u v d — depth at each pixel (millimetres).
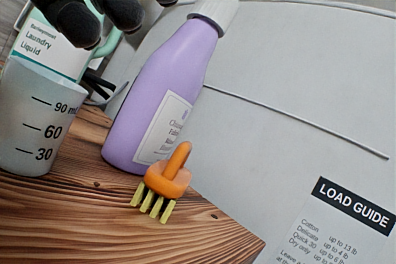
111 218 116
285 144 253
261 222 241
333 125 221
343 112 216
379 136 182
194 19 217
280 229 224
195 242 139
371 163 182
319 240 192
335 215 191
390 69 186
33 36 201
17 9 331
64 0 58
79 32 62
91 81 505
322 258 183
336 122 219
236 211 265
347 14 235
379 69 195
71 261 67
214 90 347
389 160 169
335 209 193
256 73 308
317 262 184
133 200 146
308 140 236
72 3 60
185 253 119
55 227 79
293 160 241
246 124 294
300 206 219
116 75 624
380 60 196
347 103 215
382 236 151
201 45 215
